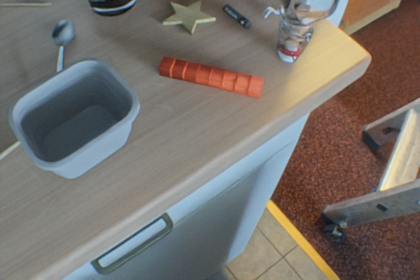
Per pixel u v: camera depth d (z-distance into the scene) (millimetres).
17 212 329
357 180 1362
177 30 452
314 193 1330
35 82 405
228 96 404
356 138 1455
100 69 354
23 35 443
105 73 353
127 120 316
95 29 449
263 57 435
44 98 341
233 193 548
